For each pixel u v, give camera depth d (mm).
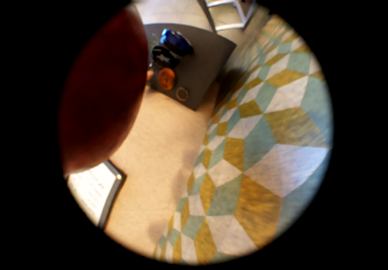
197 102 326
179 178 197
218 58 158
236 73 341
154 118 270
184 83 272
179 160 230
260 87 105
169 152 231
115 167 122
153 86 331
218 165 127
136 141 198
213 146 195
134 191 116
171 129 278
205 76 222
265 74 94
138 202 101
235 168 87
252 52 199
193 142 287
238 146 108
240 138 113
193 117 356
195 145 284
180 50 122
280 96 54
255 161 64
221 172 108
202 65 194
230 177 84
